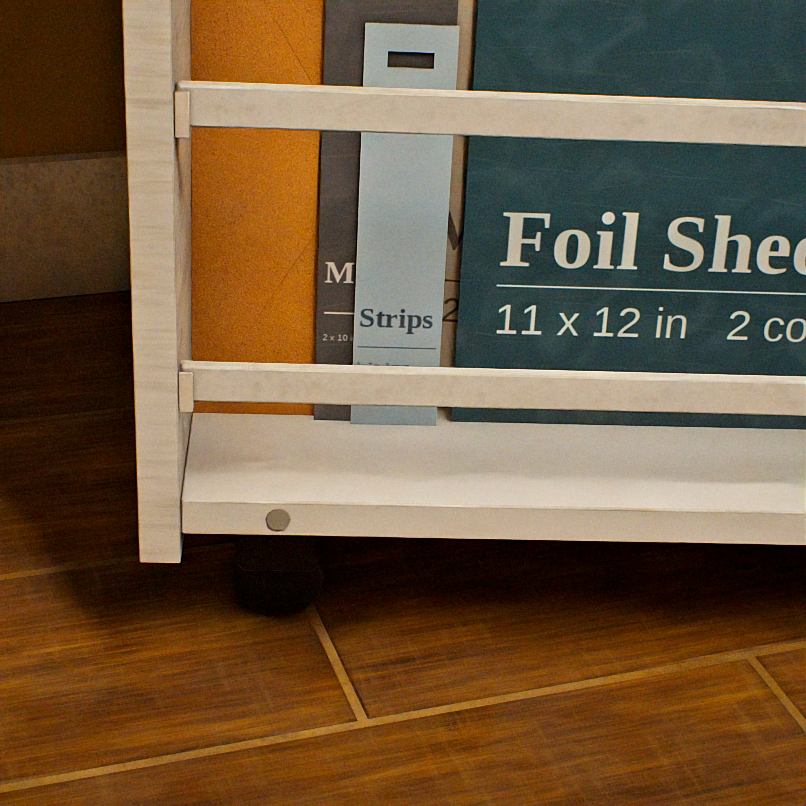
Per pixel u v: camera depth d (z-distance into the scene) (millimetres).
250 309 755
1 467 914
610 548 876
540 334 764
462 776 718
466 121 633
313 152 727
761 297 762
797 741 749
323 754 725
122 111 1066
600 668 788
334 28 703
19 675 761
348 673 775
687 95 722
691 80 719
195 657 779
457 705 760
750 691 779
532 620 818
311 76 714
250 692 759
